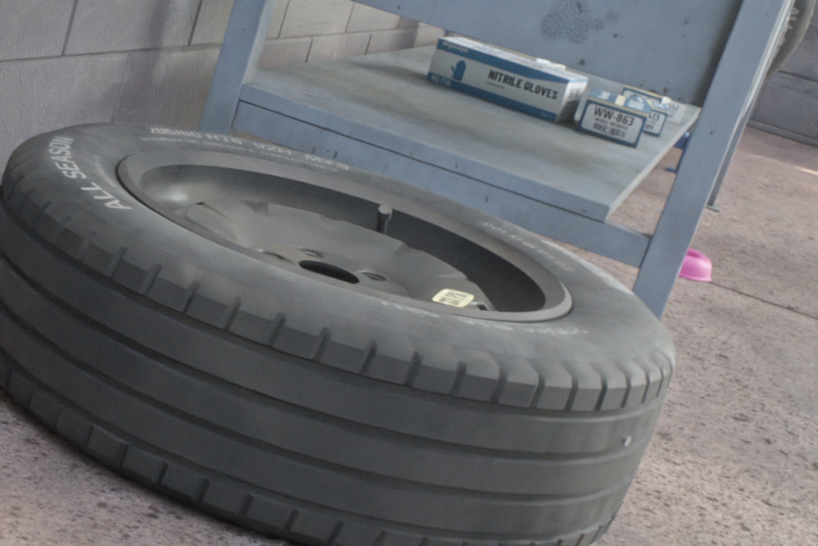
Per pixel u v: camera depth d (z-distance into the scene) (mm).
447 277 1484
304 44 2613
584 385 1195
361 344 1139
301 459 1169
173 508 1224
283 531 1193
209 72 2224
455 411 1155
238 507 1188
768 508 1609
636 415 1263
